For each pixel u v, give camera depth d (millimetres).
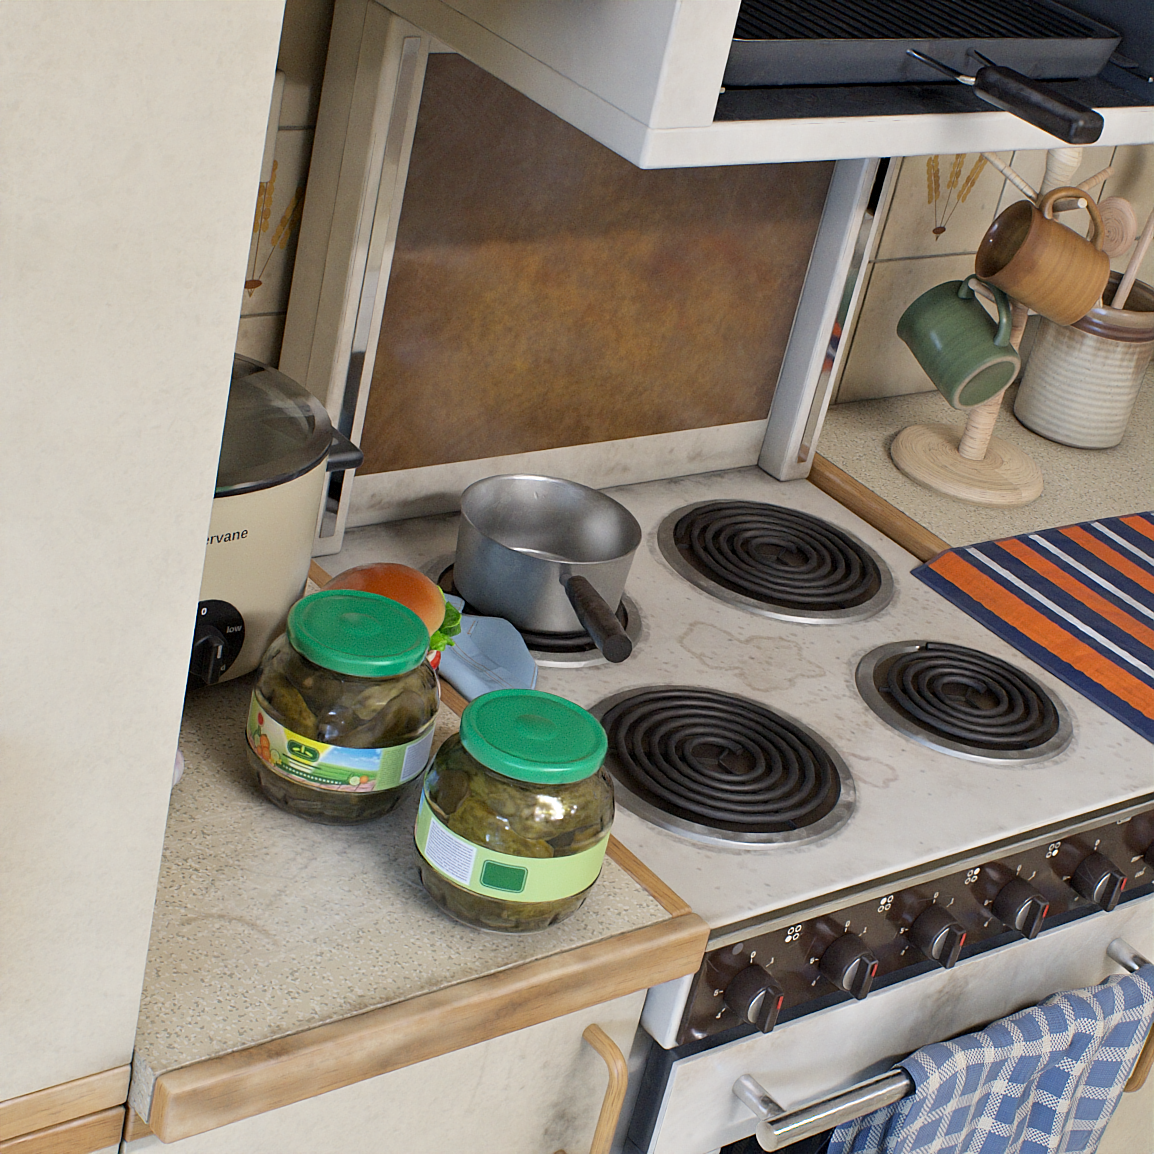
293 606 1555
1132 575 2176
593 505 1939
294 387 1721
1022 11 1809
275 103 1769
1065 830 1808
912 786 1808
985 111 1692
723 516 2119
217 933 1455
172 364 1123
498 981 1473
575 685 1828
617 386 2069
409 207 1828
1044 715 1946
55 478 1115
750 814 1706
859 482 2227
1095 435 2399
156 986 1401
